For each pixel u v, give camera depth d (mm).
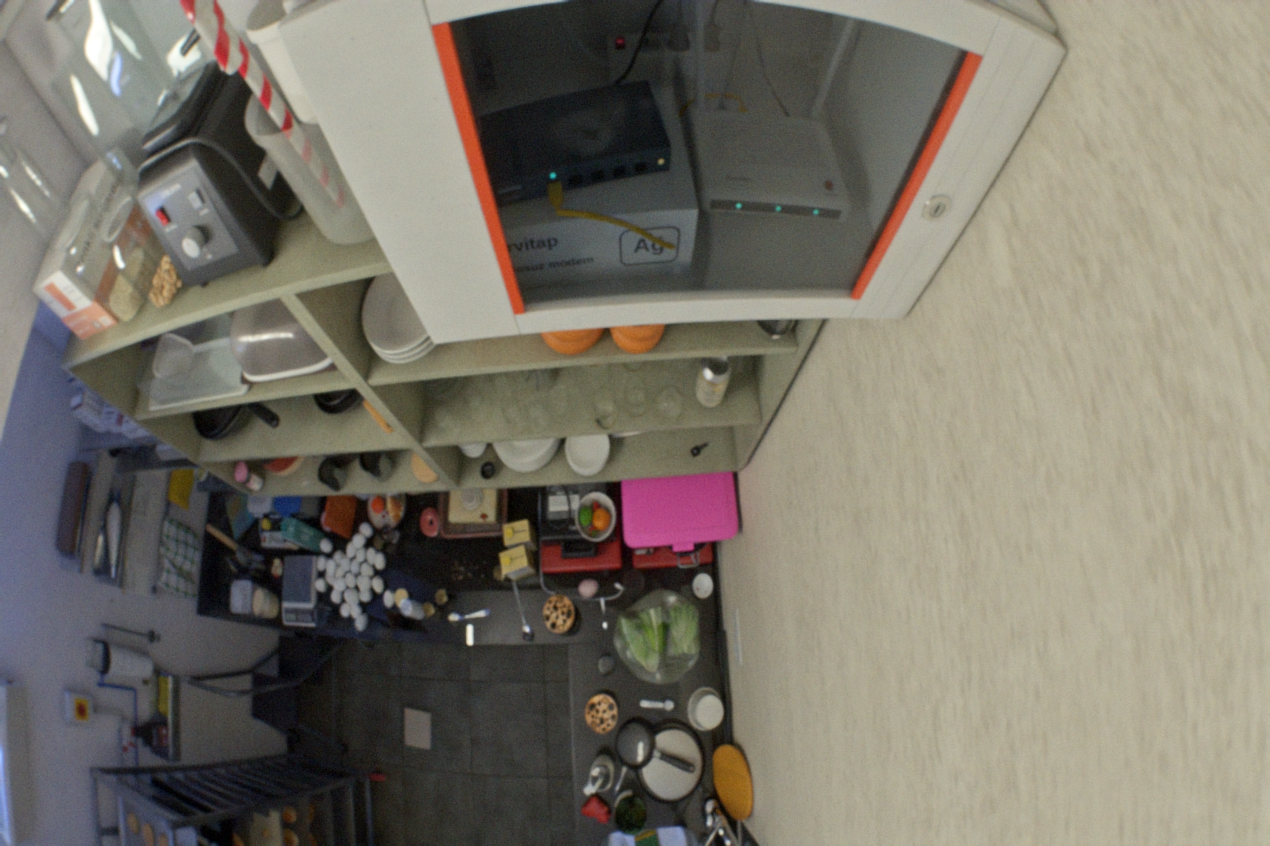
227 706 1784
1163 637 164
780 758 1026
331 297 672
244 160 475
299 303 586
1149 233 172
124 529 1154
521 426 1051
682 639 1626
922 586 494
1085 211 230
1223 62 77
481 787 2286
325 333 656
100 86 408
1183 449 159
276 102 360
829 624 775
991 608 366
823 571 806
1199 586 138
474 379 1089
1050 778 252
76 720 792
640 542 1372
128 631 1192
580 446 1299
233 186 460
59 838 537
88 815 726
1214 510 131
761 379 1043
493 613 1743
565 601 1639
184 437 976
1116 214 200
